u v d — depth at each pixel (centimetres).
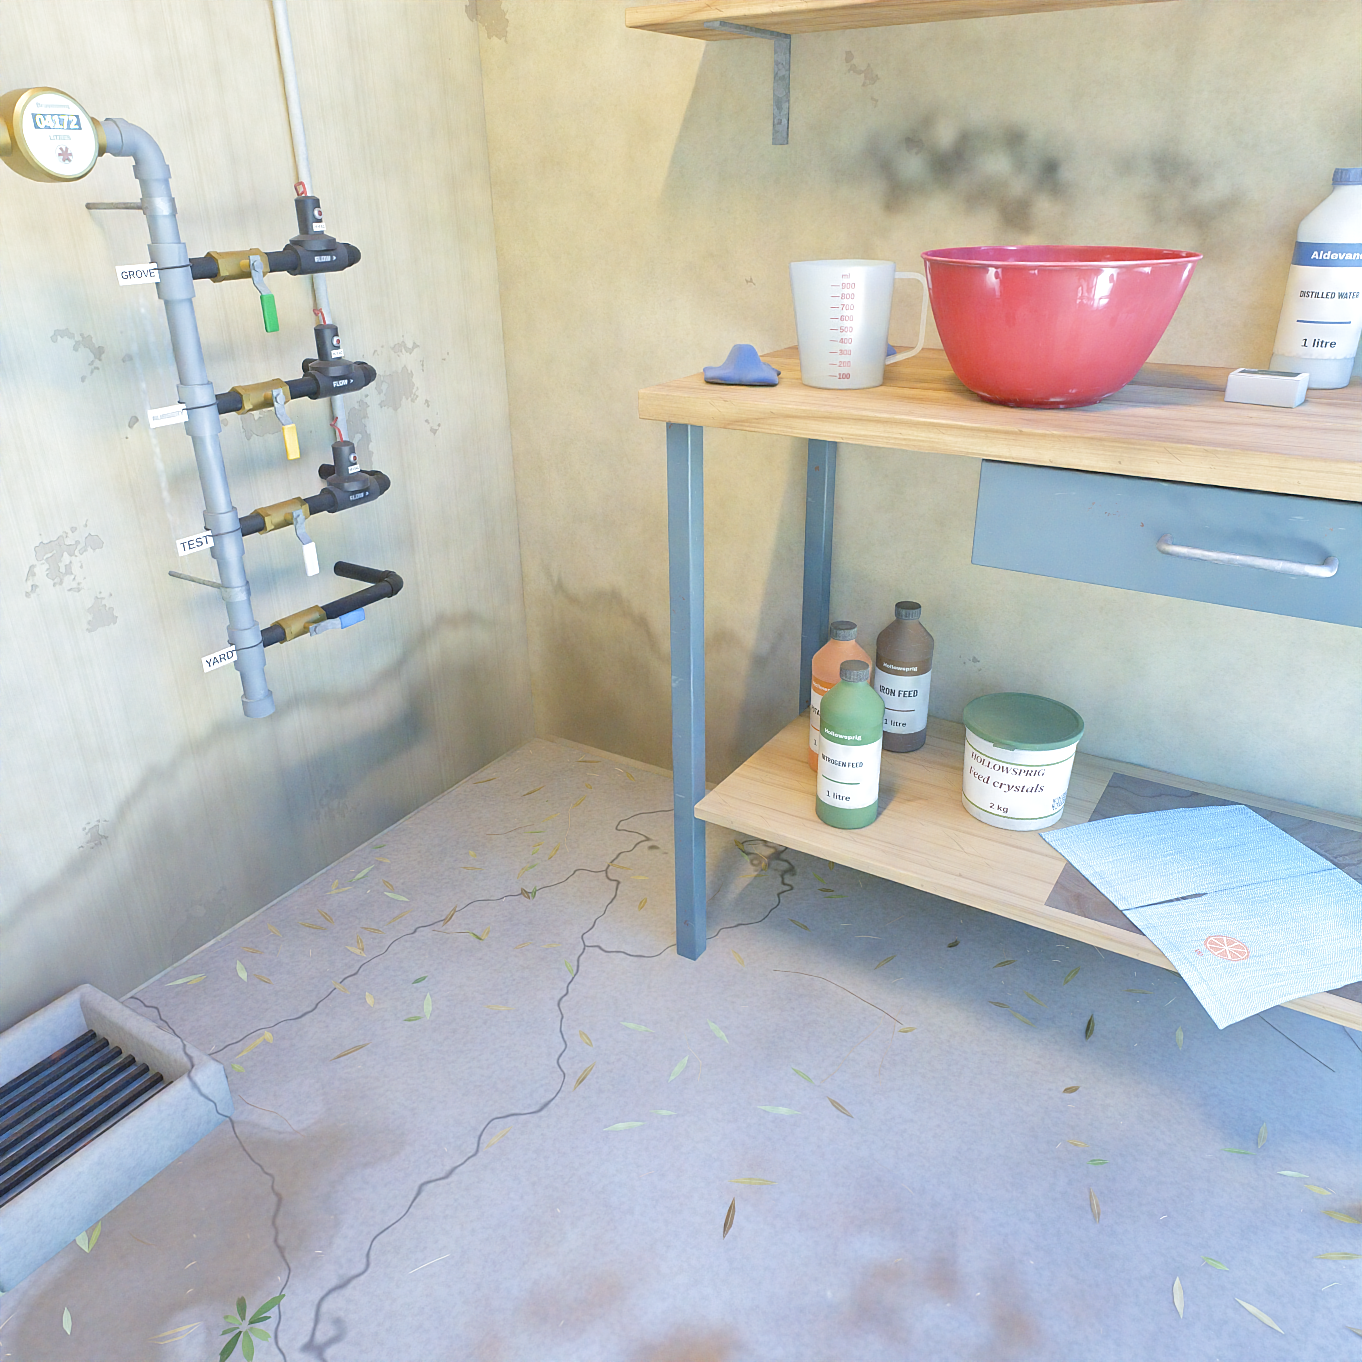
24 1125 137.0
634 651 209.5
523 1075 145.7
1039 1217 124.7
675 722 150.5
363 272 168.7
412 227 175.1
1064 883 136.1
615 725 219.5
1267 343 135.1
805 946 169.0
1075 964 164.2
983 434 110.0
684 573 140.3
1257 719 152.3
